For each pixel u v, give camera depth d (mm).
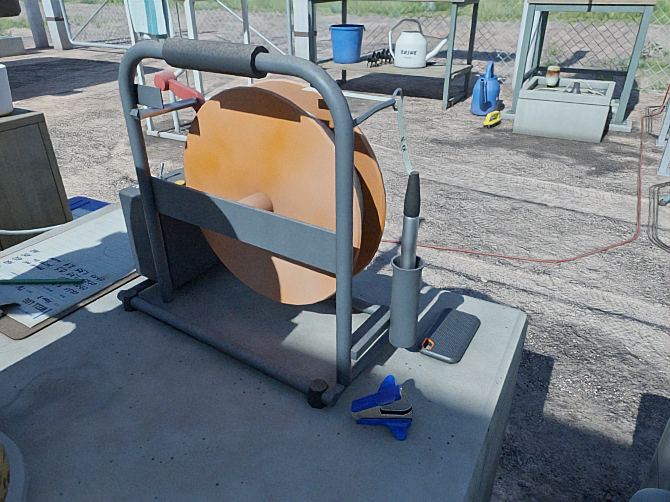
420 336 633
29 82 4432
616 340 1329
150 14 2545
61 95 3979
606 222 1945
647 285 1559
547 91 2855
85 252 816
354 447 486
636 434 1064
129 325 656
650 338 1336
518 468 992
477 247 1777
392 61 3995
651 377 1210
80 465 472
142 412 527
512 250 1757
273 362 565
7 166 991
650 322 1396
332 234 471
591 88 2880
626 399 1149
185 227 672
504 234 1863
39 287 727
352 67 3767
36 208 1061
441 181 2332
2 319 665
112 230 884
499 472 984
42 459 478
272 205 570
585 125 2818
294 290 609
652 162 2536
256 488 449
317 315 672
